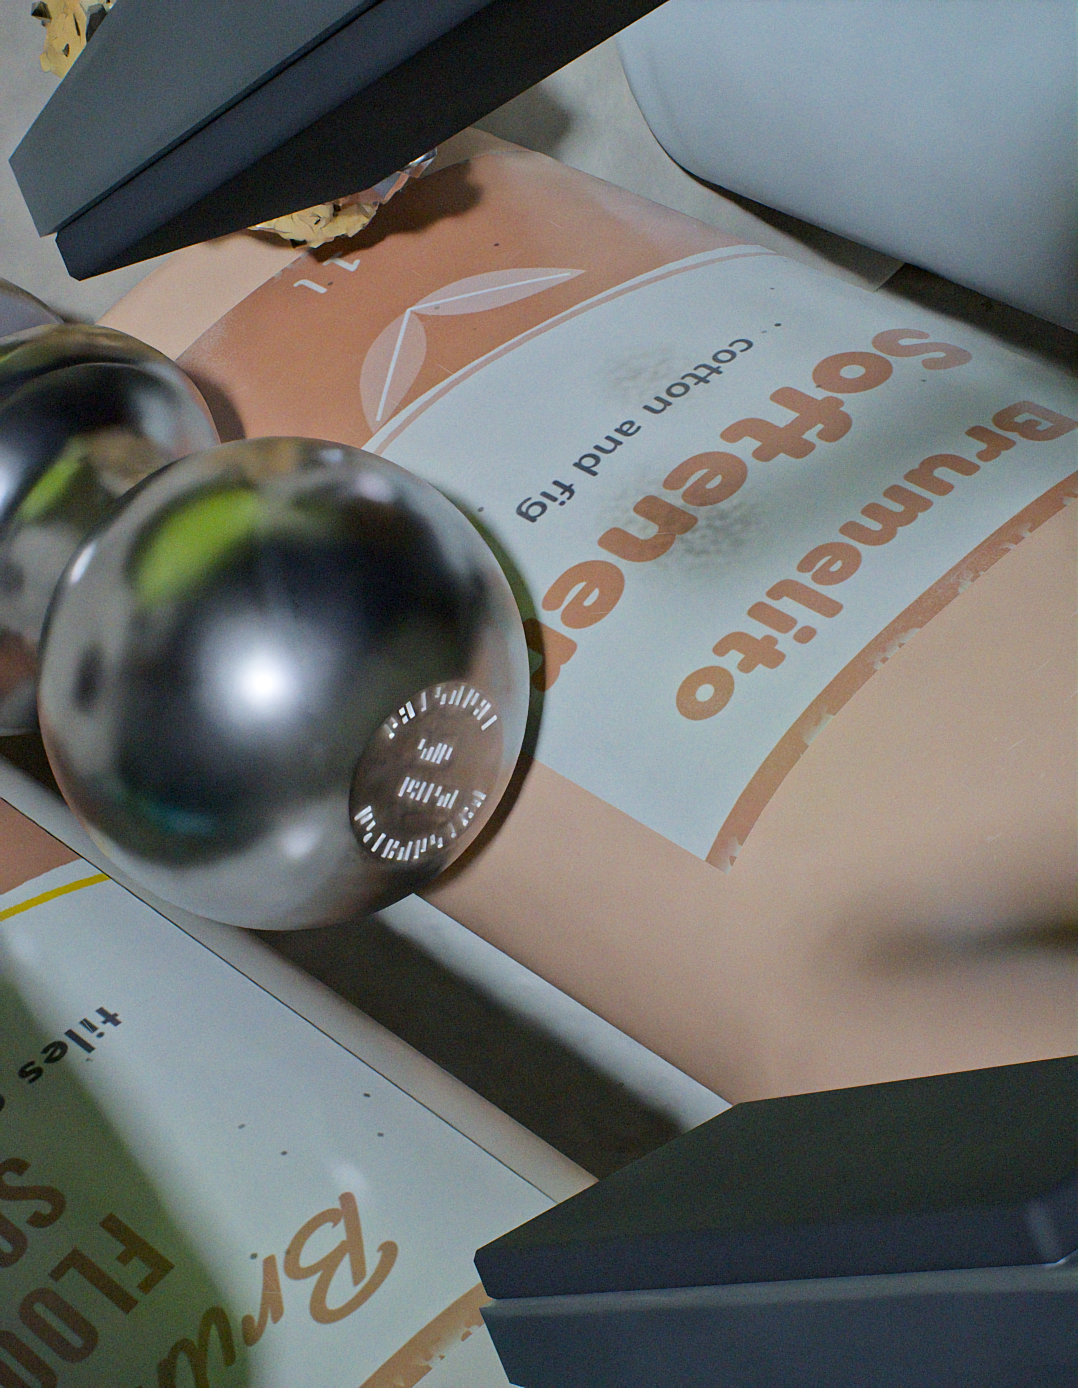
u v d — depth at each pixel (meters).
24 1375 0.364
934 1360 0.103
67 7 0.459
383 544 0.379
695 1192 0.118
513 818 0.424
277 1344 0.355
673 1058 0.424
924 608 0.407
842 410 0.440
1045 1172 0.101
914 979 0.385
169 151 0.115
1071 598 0.403
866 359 0.449
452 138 0.520
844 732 0.398
